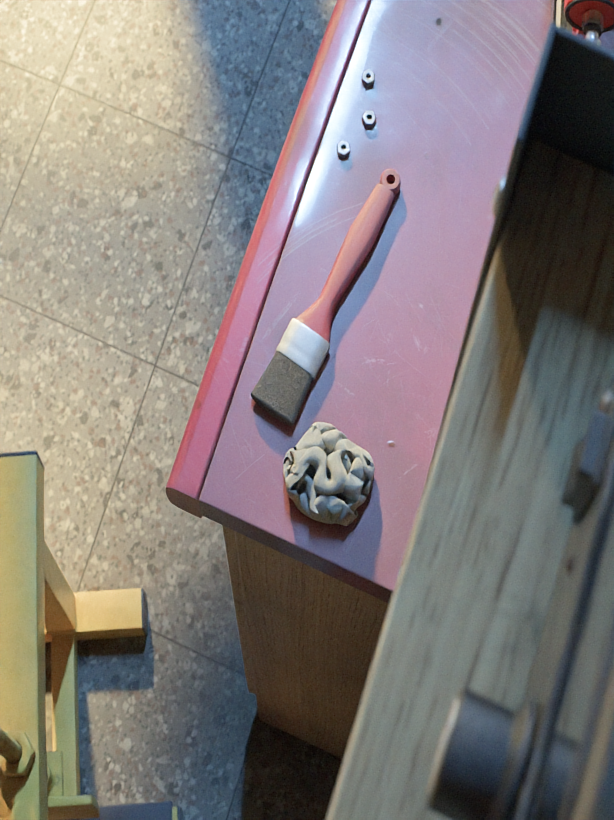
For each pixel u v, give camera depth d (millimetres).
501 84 1081
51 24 1974
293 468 987
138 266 1921
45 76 1959
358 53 1073
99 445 1872
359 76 1069
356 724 325
